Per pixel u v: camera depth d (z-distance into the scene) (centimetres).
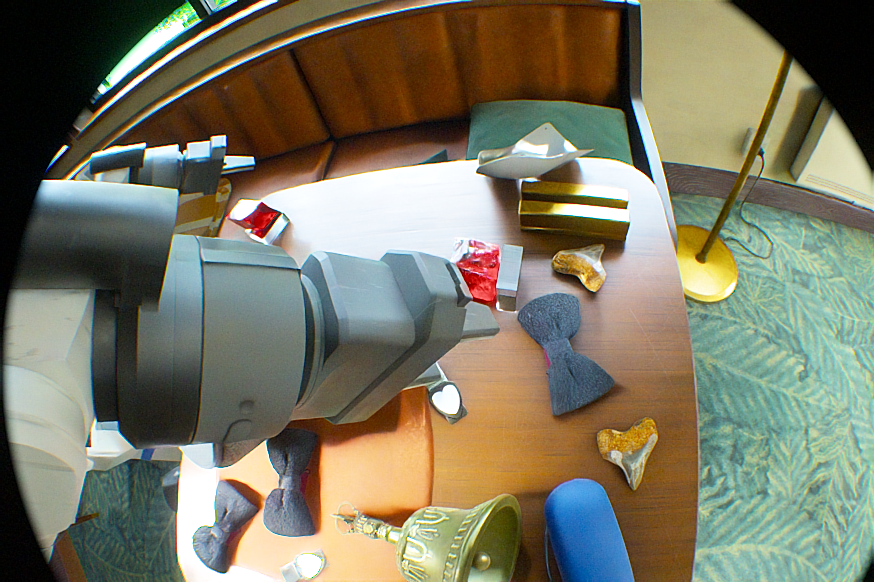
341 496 40.5
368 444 41.7
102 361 9.6
